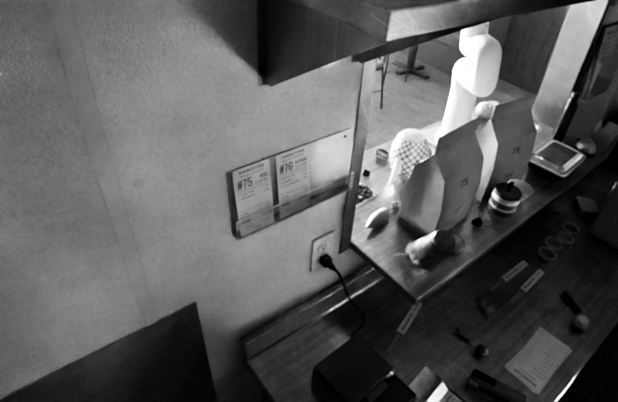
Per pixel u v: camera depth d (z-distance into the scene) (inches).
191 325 36.88
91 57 20.70
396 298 51.51
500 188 50.98
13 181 21.35
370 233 47.82
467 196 47.42
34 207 22.80
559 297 52.80
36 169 21.82
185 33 23.16
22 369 27.86
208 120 27.17
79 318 28.81
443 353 45.86
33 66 19.22
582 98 67.21
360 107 35.64
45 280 25.57
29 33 18.41
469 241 47.70
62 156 22.37
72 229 25.01
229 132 28.74
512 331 48.48
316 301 46.64
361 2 16.60
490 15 19.81
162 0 21.42
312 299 46.82
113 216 26.26
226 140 28.94
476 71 53.40
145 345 34.45
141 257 29.56
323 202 39.74
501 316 50.11
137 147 24.99
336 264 47.45
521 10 21.35
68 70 20.22
